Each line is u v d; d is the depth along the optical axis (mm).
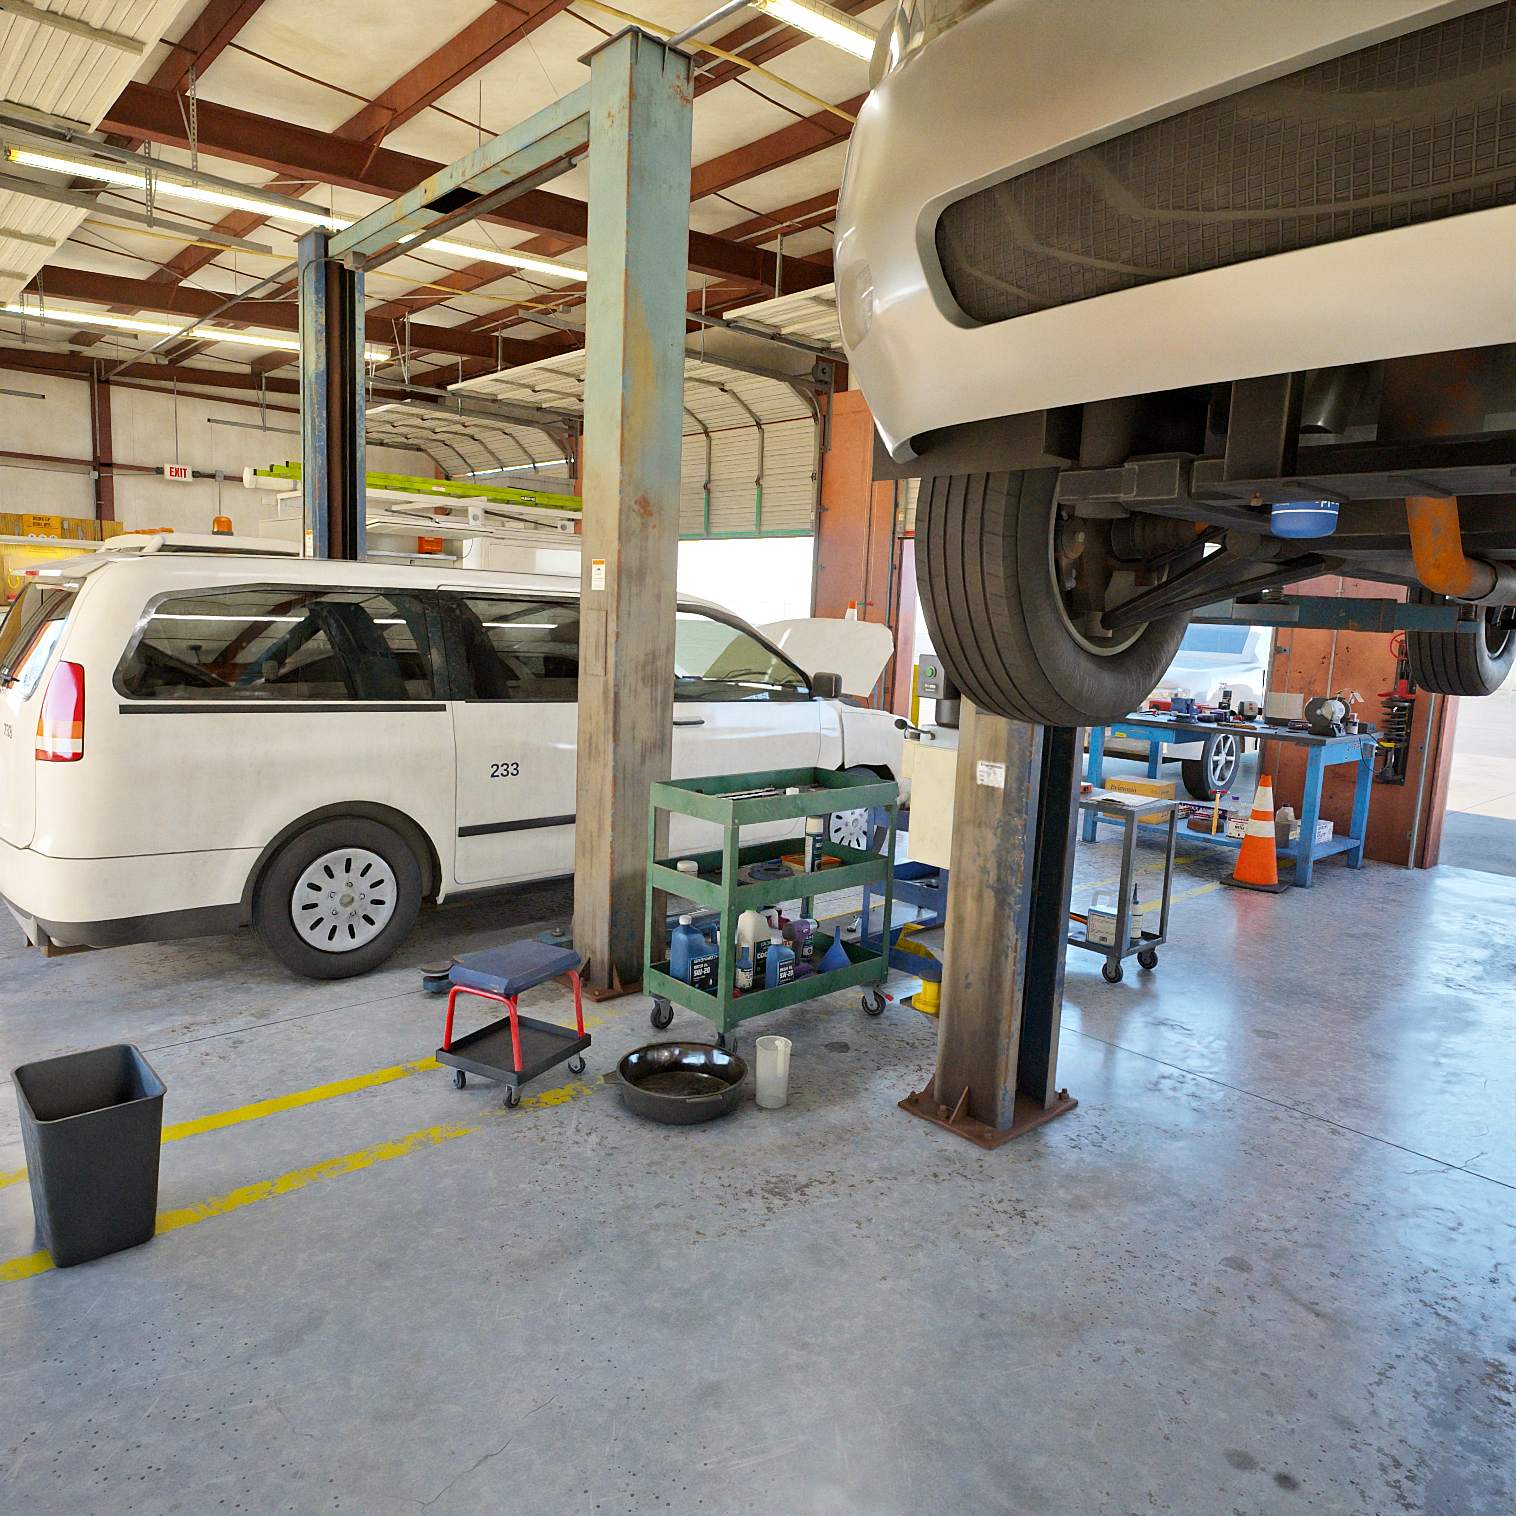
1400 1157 3258
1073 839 3342
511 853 4803
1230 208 937
